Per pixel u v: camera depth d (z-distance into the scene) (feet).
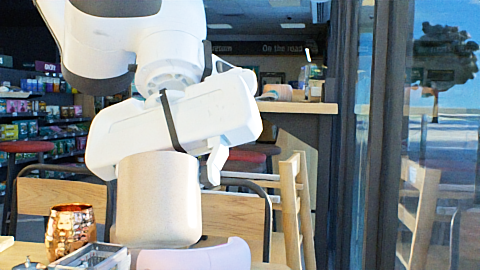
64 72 2.007
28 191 4.809
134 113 1.670
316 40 37.790
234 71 1.646
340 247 6.136
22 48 27.906
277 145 11.397
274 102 5.942
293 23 33.910
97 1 1.675
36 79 16.961
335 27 12.915
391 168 2.480
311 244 5.577
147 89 1.737
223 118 1.494
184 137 1.519
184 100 1.615
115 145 1.624
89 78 1.941
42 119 17.079
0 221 12.437
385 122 2.455
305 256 5.619
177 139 1.521
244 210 4.133
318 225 6.175
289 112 6.222
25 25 27.694
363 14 31.548
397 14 2.424
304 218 5.554
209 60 1.732
